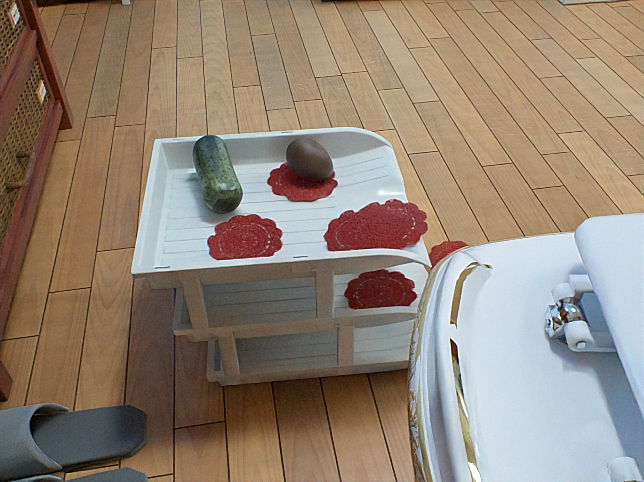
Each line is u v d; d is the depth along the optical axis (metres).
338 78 1.653
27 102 1.240
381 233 0.821
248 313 0.889
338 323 0.833
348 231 0.839
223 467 0.839
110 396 0.924
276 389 0.931
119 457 0.845
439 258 1.135
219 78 1.659
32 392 0.930
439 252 1.149
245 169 0.958
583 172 1.331
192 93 1.599
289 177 0.936
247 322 0.817
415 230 0.816
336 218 0.861
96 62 1.737
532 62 1.713
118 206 1.258
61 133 1.464
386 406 0.907
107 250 1.162
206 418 0.895
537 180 1.311
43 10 2.020
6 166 1.086
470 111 1.521
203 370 0.957
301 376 0.937
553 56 1.740
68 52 1.786
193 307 0.780
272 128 1.471
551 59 1.726
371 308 0.834
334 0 2.048
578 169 1.339
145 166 1.361
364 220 0.845
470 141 1.423
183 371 0.956
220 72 1.684
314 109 1.534
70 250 1.162
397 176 0.917
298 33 1.866
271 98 1.577
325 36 1.851
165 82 1.645
